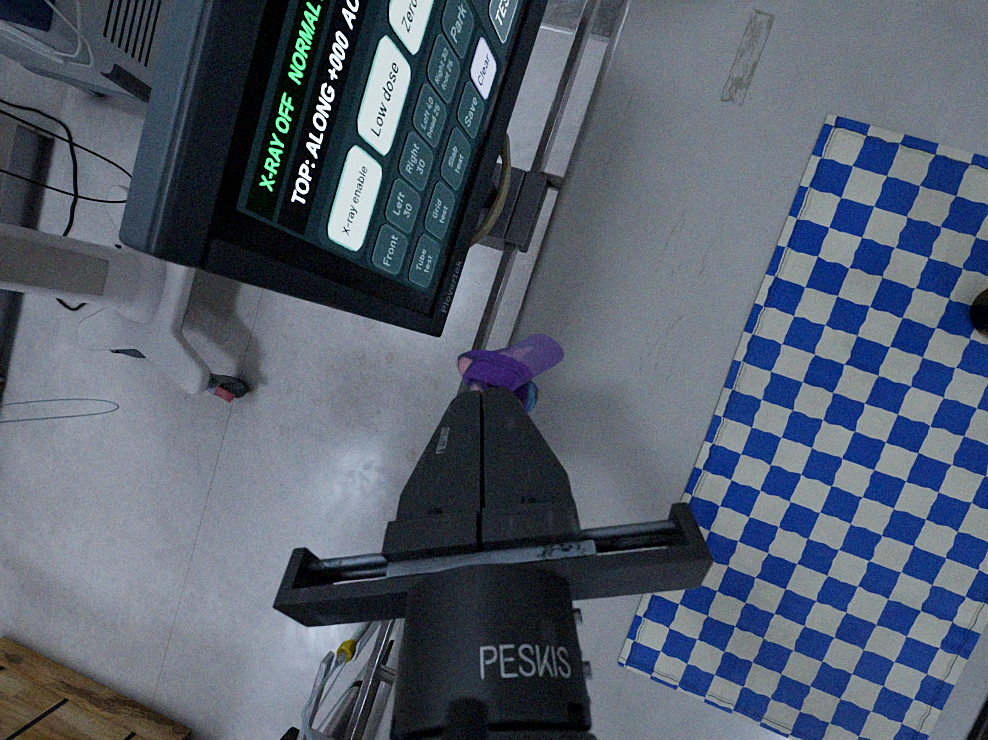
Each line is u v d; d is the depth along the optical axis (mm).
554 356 257
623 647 361
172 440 1356
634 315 344
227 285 1293
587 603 364
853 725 335
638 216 340
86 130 1341
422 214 263
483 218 371
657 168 335
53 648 1484
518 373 210
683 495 346
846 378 322
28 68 1166
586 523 361
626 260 343
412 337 1208
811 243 320
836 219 317
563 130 1109
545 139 367
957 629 319
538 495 145
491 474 155
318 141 184
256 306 1281
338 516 1278
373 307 248
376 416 1240
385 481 1247
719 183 329
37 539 1468
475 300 1173
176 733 1384
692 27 325
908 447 318
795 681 340
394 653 688
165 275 1127
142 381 1362
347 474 1265
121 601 1426
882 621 327
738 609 344
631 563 121
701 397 340
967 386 309
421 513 147
